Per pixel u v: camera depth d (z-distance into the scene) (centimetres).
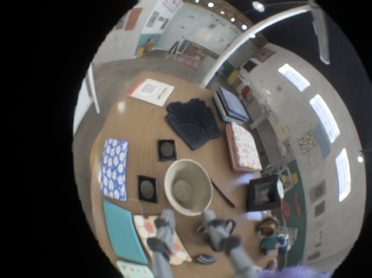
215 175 27.8
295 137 214.7
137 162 12.1
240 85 402.6
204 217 6.7
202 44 250.2
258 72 331.2
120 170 6.3
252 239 22.1
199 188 19.2
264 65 301.1
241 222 24.4
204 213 7.2
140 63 63.9
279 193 23.8
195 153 26.5
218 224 5.6
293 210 172.9
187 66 220.5
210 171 27.2
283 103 248.0
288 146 228.9
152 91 21.0
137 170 11.4
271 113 283.1
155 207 11.3
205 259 8.9
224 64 401.8
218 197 24.5
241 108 48.9
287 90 229.8
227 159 34.9
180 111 27.8
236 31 201.5
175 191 16.8
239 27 173.8
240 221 24.4
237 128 39.7
